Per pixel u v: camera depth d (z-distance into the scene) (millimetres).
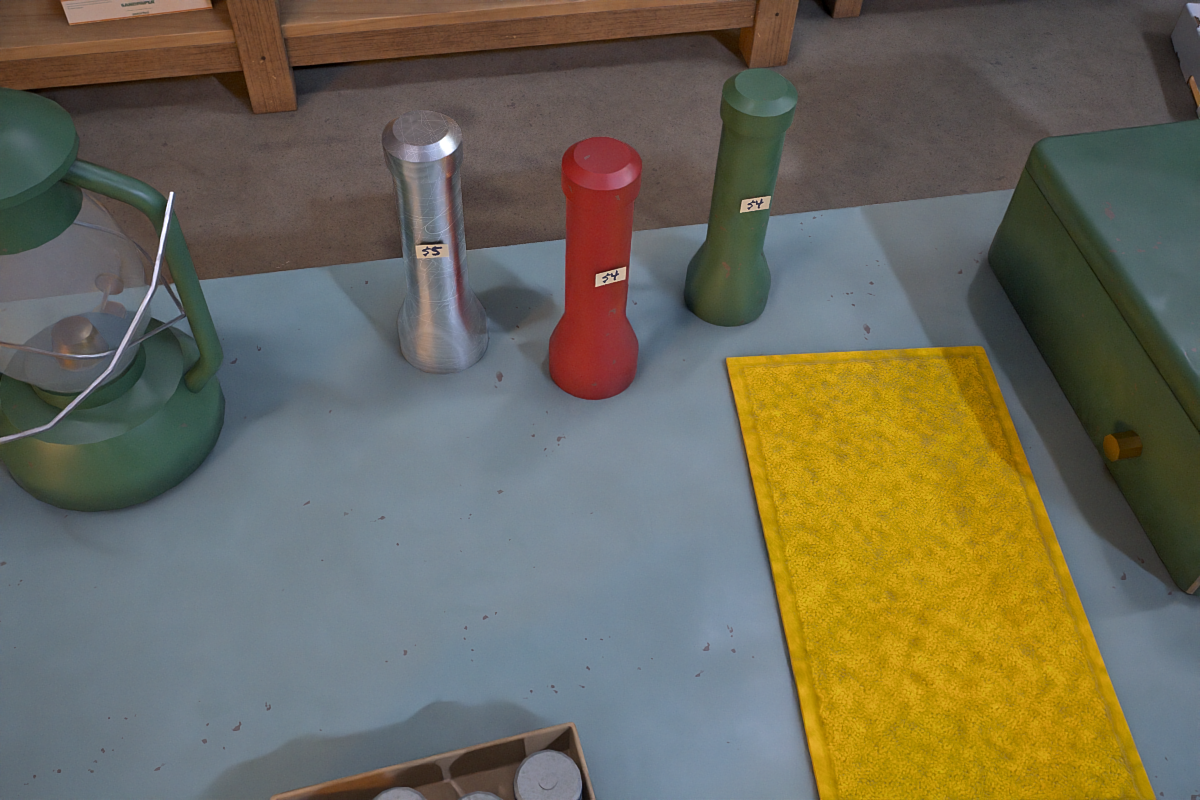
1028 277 839
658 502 751
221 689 662
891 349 840
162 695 658
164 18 2032
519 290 862
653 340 836
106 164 2053
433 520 736
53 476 703
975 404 806
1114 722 666
